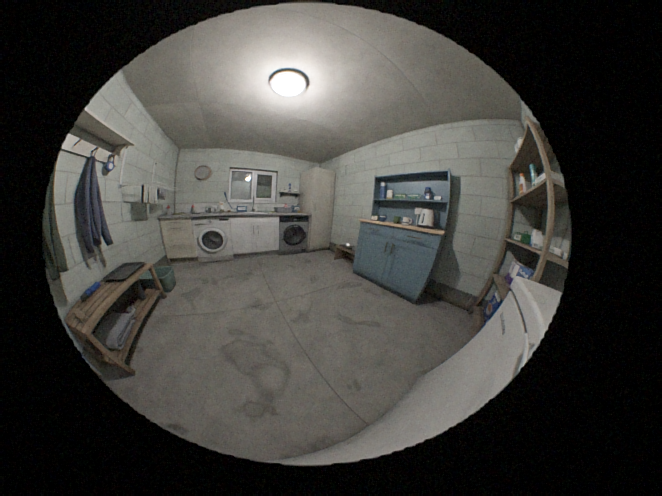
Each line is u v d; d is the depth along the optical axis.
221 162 1.909
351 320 0.892
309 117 1.151
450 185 0.802
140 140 0.516
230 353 0.508
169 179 1.388
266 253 2.272
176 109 0.573
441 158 0.857
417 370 0.327
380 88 0.538
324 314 0.977
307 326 0.837
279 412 0.183
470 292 0.674
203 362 0.381
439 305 0.872
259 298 1.140
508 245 0.384
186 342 0.472
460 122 0.488
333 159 2.451
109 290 0.242
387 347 0.576
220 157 1.870
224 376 0.337
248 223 1.940
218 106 0.770
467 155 0.601
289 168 2.577
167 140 1.002
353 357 0.542
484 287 0.539
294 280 1.546
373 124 1.127
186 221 1.469
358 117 1.049
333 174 2.450
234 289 1.226
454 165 0.760
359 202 2.034
